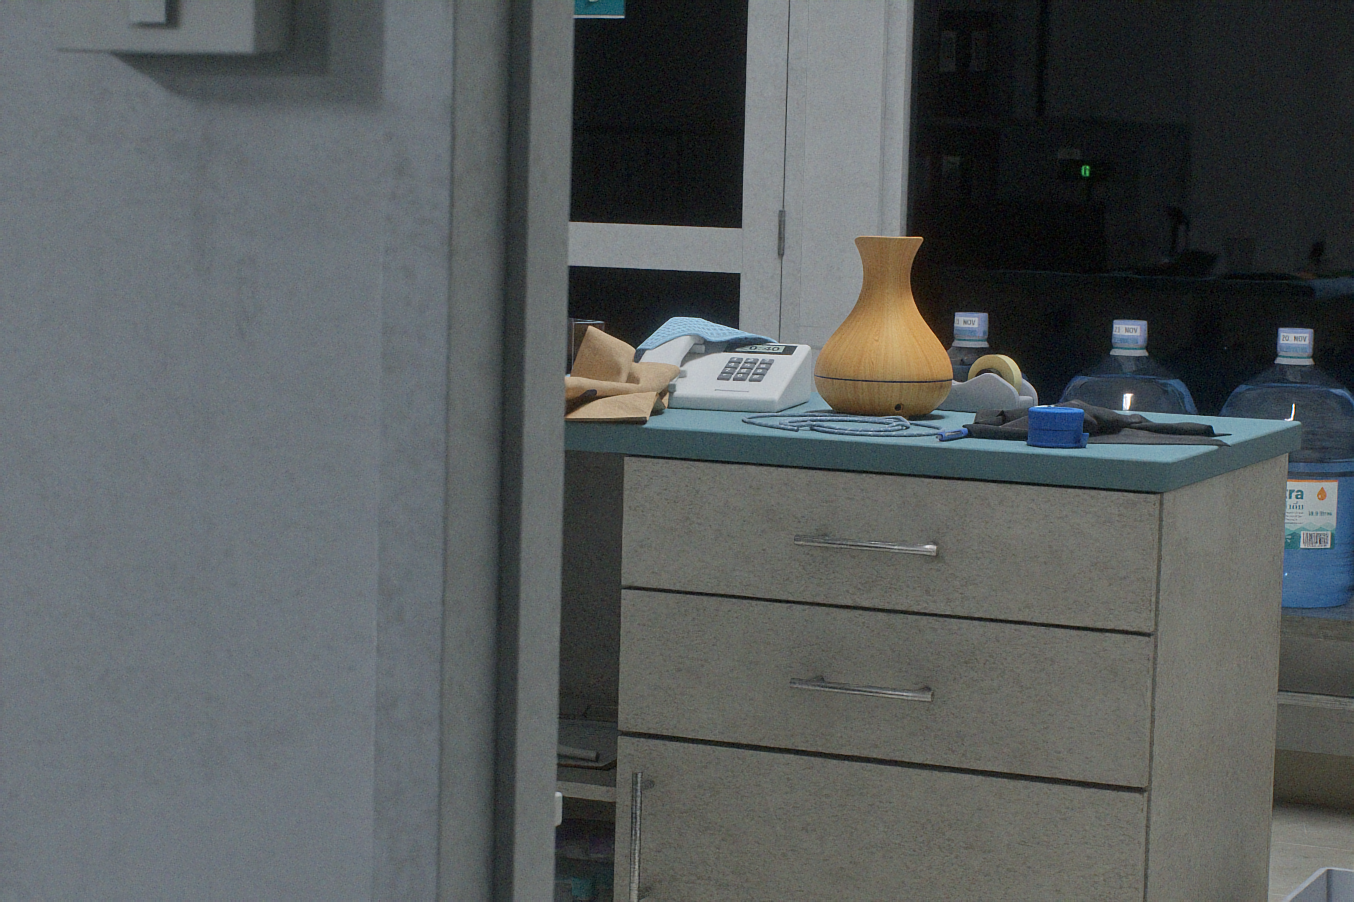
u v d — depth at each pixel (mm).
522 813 1645
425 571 1582
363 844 1615
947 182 6366
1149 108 6184
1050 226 6285
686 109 6533
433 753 1588
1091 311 6264
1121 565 3468
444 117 1557
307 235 1600
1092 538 3479
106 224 1649
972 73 6326
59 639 1682
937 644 3564
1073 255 6270
